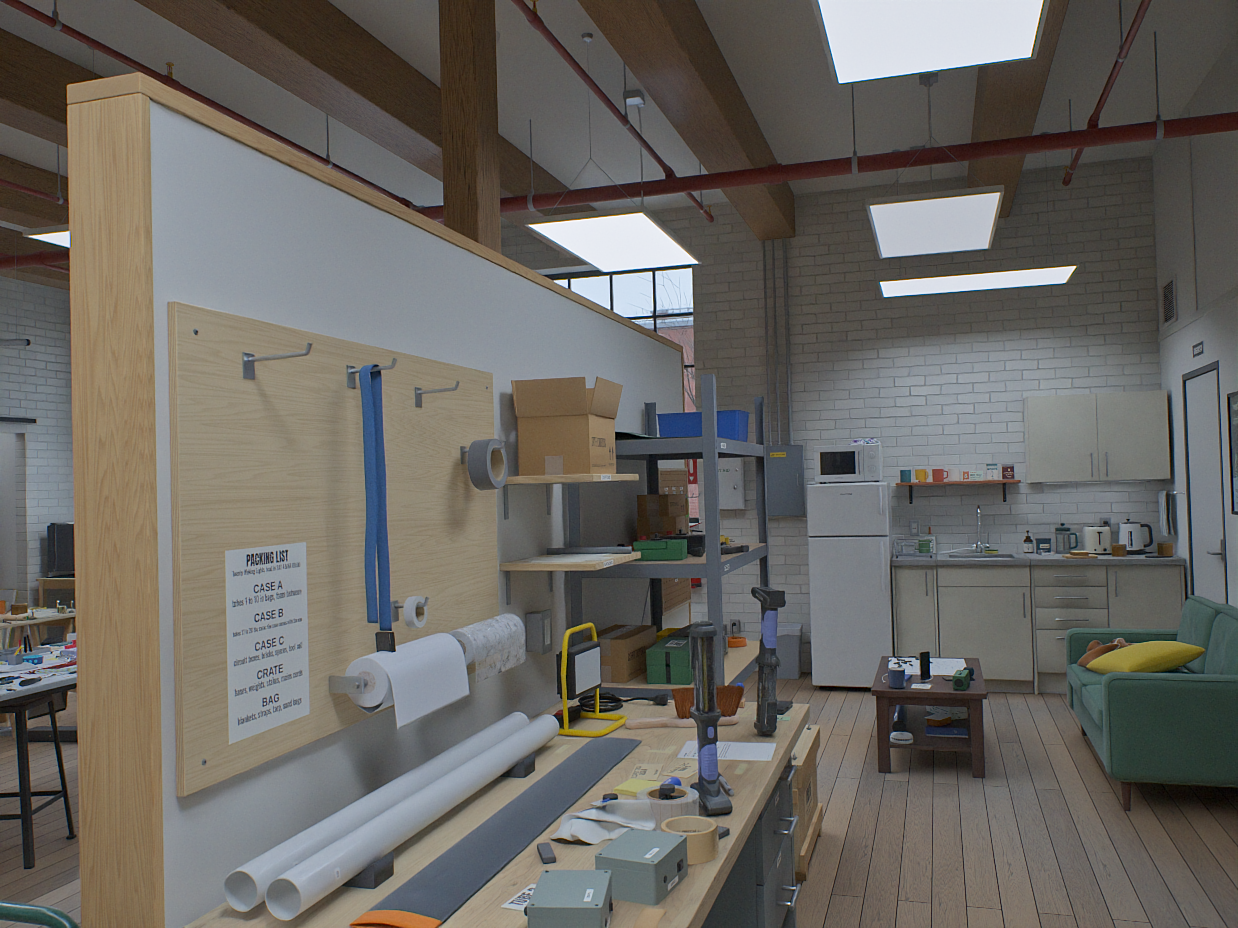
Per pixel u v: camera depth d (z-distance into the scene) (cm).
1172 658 460.5
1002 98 508.3
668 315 842.7
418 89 536.1
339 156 671.6
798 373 789.2
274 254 174.3
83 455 147.0
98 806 145.5
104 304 146.2
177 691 147.8
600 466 266.2
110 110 146.3
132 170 145.1
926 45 300.8
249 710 161.2
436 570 222.8
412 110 529.0
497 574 253.4
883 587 694.0
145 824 143.1
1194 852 395.5
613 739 240.1
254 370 164.8
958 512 753.7
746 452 339.1
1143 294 719.4
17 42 483.1
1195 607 523.6
